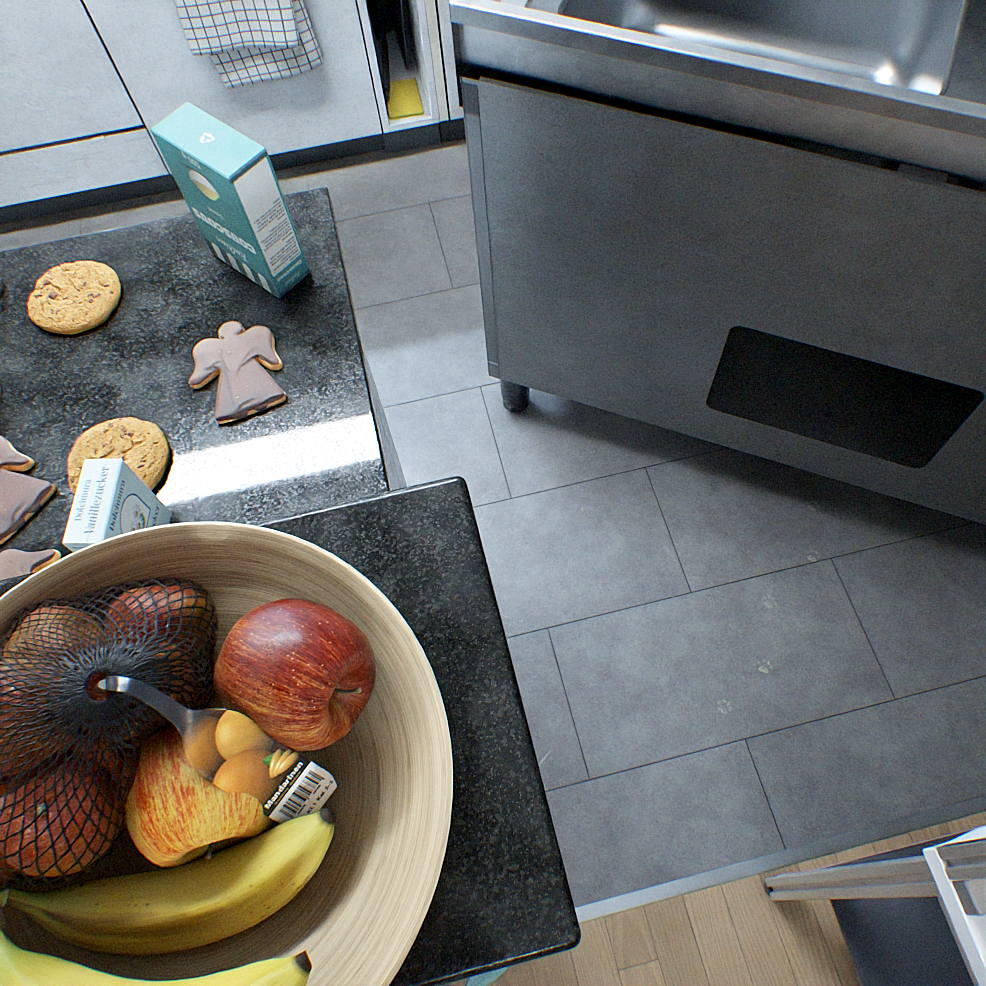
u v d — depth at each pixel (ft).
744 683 5.215
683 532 5.686
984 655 5.247
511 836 1.505
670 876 4.740
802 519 5.702
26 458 2.621
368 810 1.449
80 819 1.253
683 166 3.638
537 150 3.858
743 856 4.775
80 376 2.796
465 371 6.334
